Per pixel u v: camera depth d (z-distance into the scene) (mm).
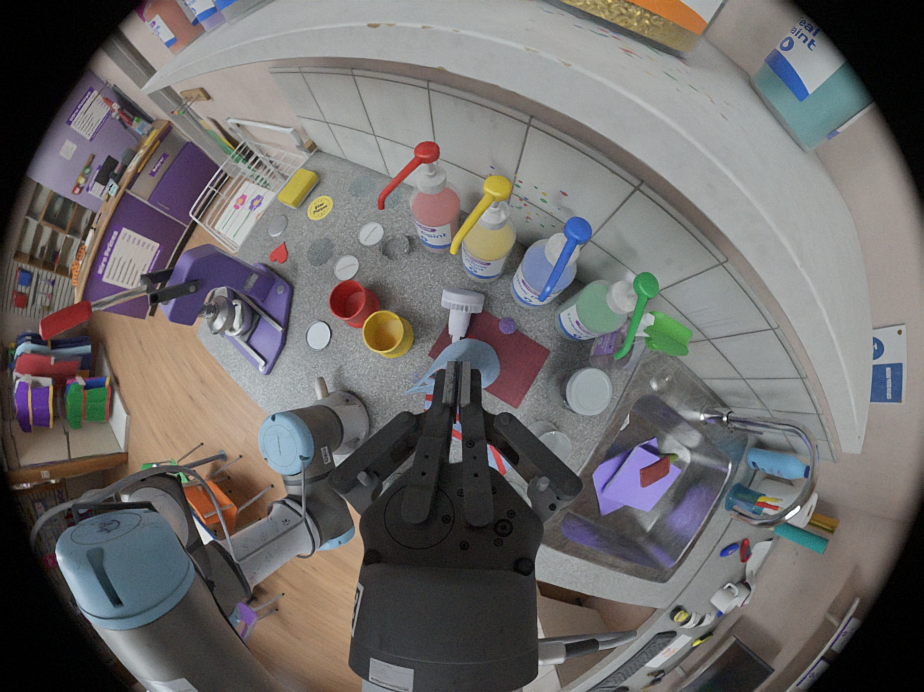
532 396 521
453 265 538
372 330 497
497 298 534
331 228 542
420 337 526
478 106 261
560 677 566
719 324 338
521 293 471
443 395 159
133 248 939
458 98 260
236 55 53
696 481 608
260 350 504
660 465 617
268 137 595
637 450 616
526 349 525
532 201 397
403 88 271
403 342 478
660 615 479
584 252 440
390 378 520
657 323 303
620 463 669
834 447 218
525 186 372
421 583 66
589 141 240
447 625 56
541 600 1143
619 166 240
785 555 396
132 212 786
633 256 365
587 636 77
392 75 250
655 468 618
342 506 349
